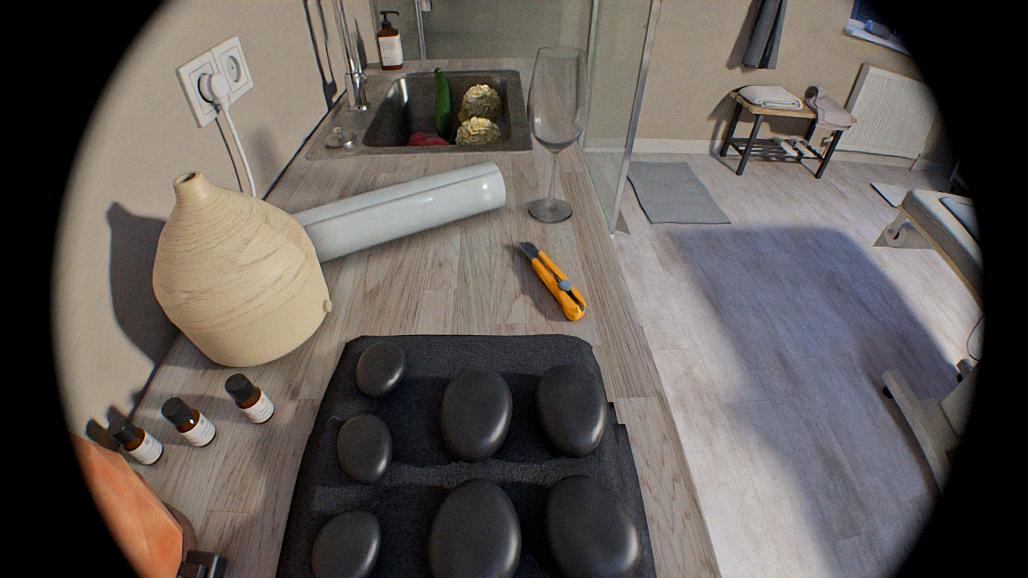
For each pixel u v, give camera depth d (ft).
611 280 1.713
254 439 1.195
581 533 0.903
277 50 2.279
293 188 2.233
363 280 1.701
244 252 1.149
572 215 2.049
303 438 1.205
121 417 1.013
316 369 1.384
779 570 3.349
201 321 1.141
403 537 0.983
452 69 3.781
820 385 4.755
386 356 1.284
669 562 0.979
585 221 2.013
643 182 8.045
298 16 2.512
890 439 4.199
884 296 5.882
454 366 1.361
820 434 4.296
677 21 7.090
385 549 0.961
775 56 7.013
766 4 6.497
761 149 9.031
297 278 1.288
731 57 7.568
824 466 4.031
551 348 1.420
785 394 4.677
